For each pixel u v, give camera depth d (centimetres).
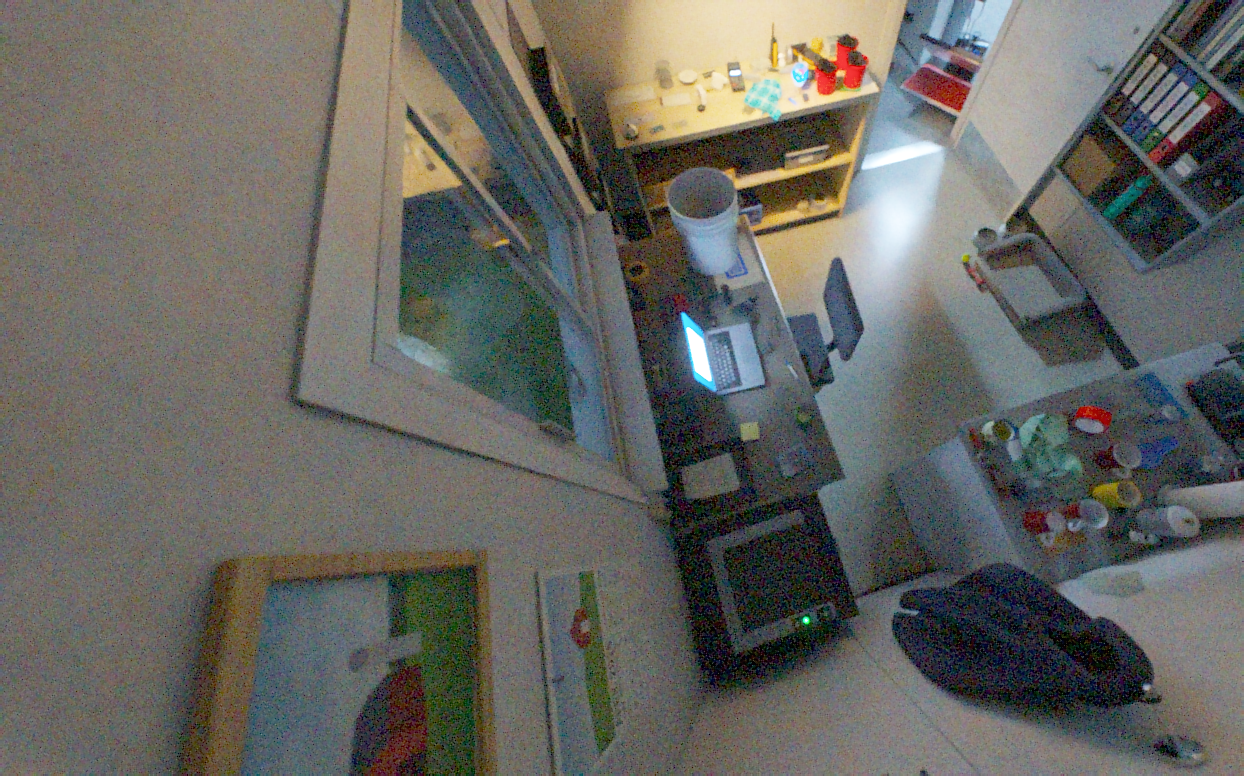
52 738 17.6
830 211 293.3
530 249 99.3
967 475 147.4
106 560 20.4
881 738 73.8
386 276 48.7
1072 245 259.6
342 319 37.2
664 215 275.4
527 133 123.4
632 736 71.9
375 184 46.5
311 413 32.5
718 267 183.9
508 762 42.3
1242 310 187.5
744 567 130.6
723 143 256.7
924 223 294.2
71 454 20.3
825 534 149.3
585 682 60.3
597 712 61.2
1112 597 101.6
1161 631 78.6
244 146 33.3
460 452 48.6
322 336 34.7
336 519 32.1
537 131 126.8
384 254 49.4
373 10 55.9
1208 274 196.0
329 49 46.2
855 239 289.7
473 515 47.7
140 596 21.2
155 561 22.0
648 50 203.0
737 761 82.3
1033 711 67.2
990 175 291.5
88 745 18.4
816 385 201.1
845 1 209.3
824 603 126.5
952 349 256.0
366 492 35.3
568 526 70.6
